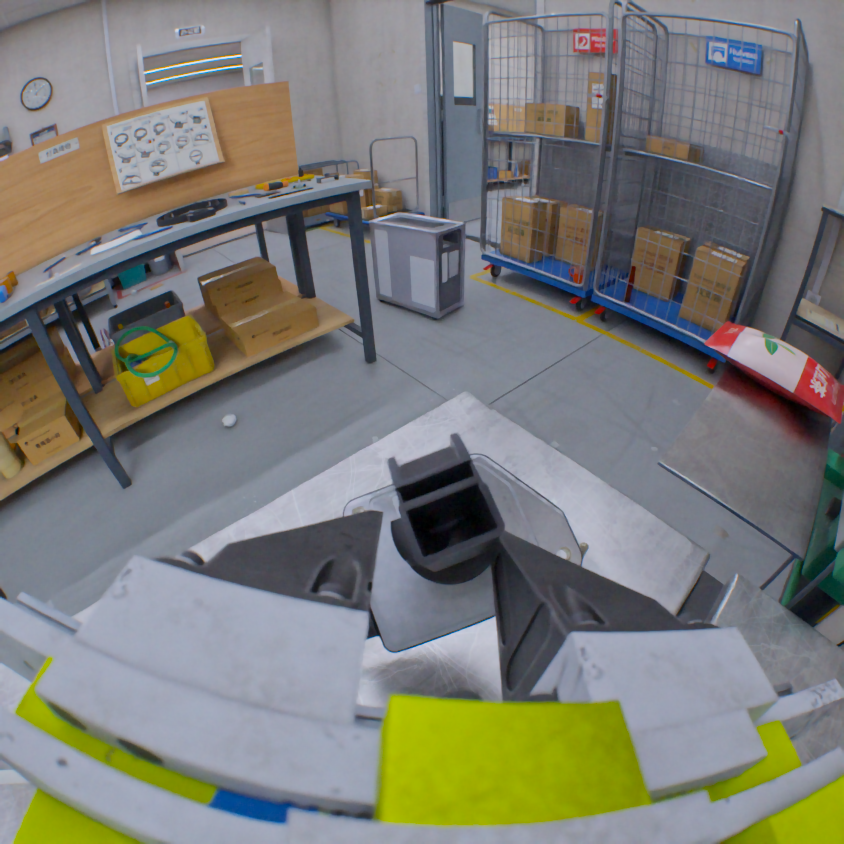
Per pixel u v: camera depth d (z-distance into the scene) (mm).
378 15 2597
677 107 1583
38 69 1611
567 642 65
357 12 2721
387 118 3259
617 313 2244
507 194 5049
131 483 1336
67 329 1309
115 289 3130
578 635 64
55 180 1019
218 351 1716
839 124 972
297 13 2765
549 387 1702
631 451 1403
